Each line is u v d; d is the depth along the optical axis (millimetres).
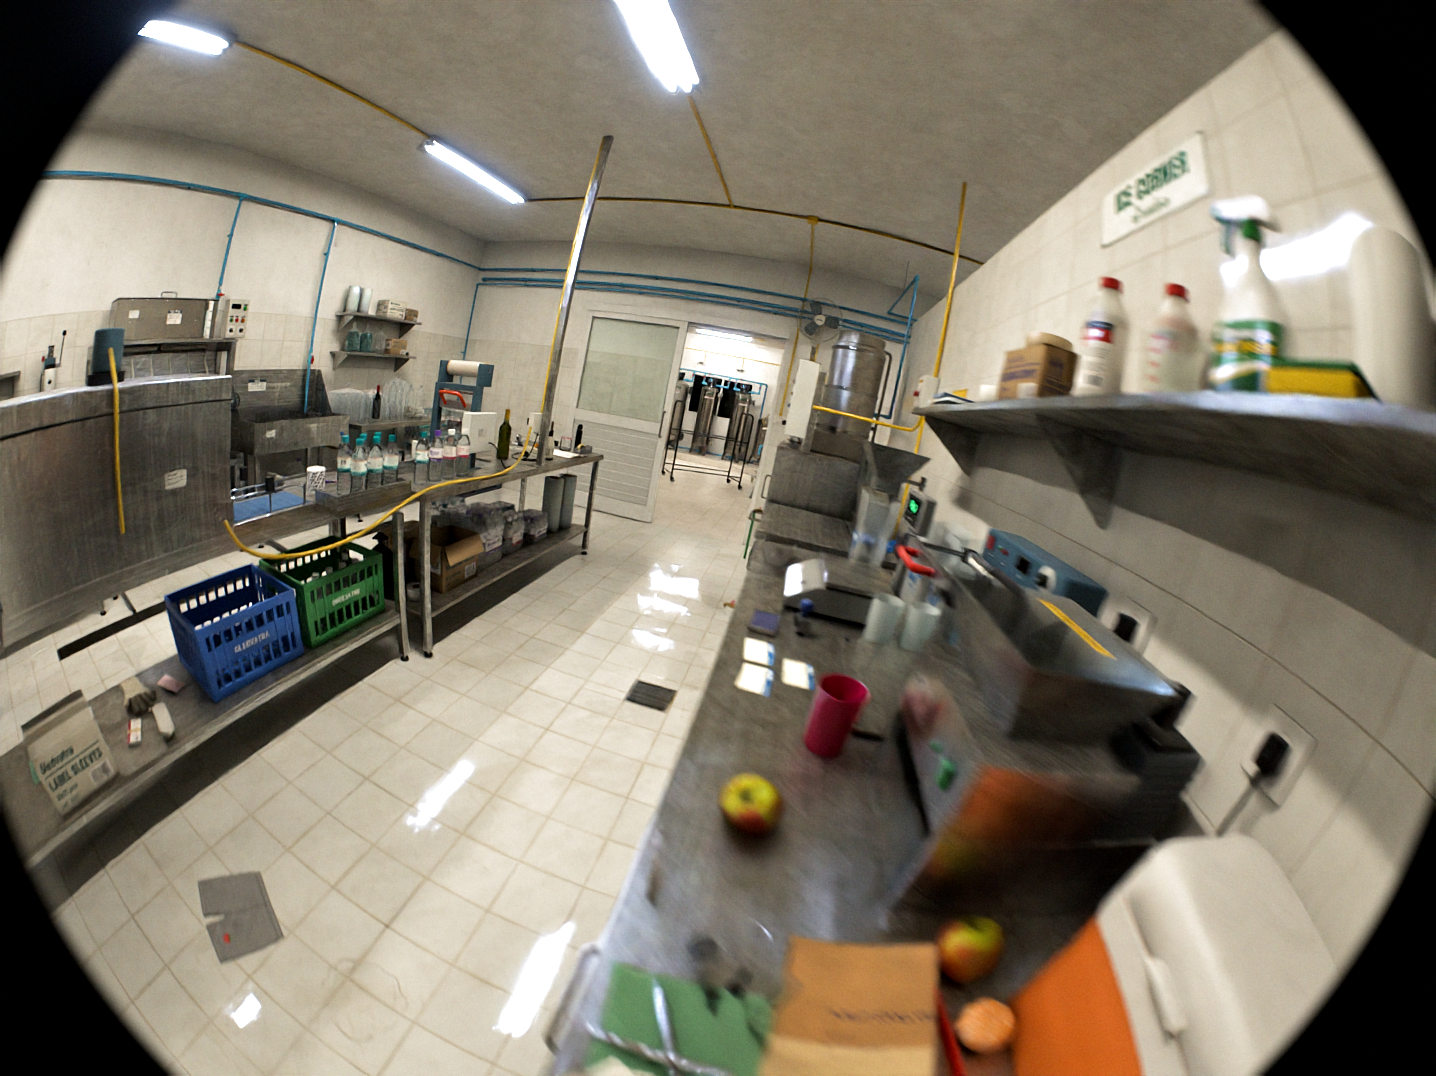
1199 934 125
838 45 1114
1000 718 398
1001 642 387
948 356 2023
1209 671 395
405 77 1280
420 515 1787
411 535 2203
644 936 353
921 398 2157
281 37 594
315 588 1377
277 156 1662
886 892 438
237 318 1803
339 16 655
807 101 1559
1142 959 157
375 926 758
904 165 1908
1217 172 316
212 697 922
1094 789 333
